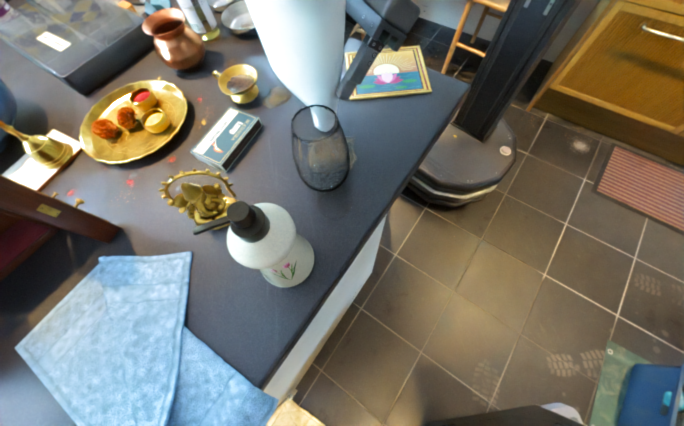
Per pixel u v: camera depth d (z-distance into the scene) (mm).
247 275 364
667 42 1055
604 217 1298
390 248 1299
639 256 1215
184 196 329
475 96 1083
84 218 352
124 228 405
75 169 457
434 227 1329
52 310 357
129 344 317
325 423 1033
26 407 316
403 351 1117
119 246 393
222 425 290
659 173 1369
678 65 1084
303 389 1083
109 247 394
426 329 1145
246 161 442
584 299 1156
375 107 473
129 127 475
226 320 342
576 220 1301
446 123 457
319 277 358
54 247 399
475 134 1211
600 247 1242
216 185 338
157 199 423
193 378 311
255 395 302
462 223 1329
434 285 1217
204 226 209
